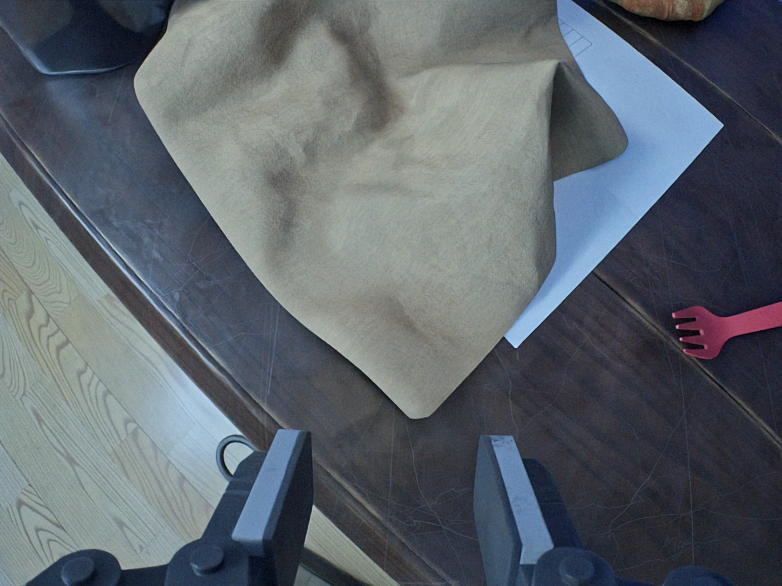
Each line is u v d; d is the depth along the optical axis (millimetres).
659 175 267
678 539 211
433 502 215
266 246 239
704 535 212
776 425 228
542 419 227
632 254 253
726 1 317
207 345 232
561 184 262
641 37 299
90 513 662
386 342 220
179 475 685
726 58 298
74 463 682
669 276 250
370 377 215
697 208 262
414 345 223
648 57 294
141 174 258
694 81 290
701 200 264
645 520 214
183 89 237
